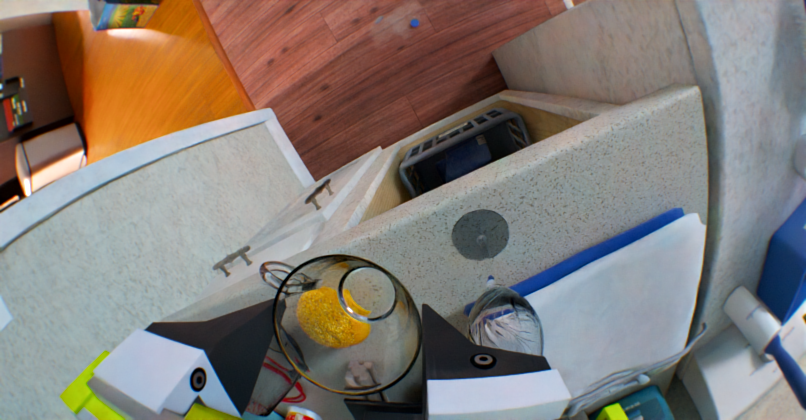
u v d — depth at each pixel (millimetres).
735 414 162
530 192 202
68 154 1036
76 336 221
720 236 193
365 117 1071
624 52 249
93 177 336
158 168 525
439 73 977
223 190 722
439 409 57
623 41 239
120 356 52
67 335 204
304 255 268
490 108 885
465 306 249
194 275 537
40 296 175
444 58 950
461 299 252
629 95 287
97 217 340
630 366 252
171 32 908
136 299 376
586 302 206
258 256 456
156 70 994
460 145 929
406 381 321
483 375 69
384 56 963
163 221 503
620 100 315
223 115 1097
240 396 81
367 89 1023
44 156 808
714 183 184
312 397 373
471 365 74
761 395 143
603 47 287
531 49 542
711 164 180
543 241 219
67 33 788
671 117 161
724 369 221
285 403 403
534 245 221
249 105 1068
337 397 362
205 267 576
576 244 218
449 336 93
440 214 216
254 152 913
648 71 224
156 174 515
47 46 701
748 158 152
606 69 310
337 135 1111
